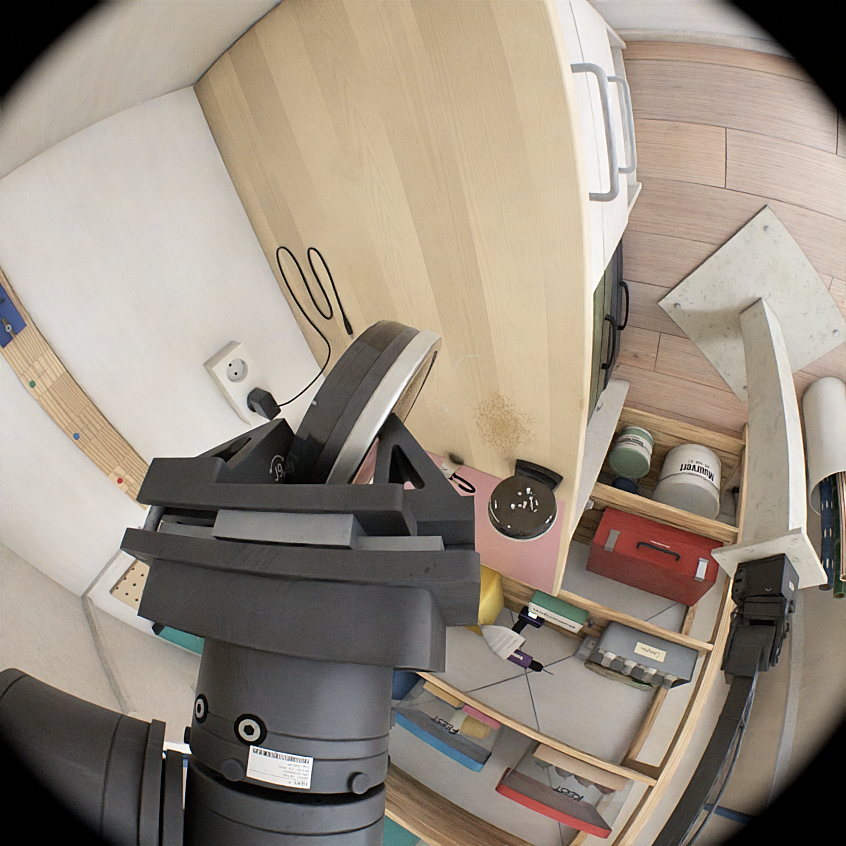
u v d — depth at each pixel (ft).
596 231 1.245
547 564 2.522
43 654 0.750
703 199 2.366
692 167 2.228
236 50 0.916
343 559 0.257
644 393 4.322
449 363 1.662
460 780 2.879
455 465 2.154
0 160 0.541
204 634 0.236
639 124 2.253
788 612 1.108
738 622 1.180
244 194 1.592
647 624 2.507
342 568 0.252
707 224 2.500
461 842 1.742
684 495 3.641
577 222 0.891
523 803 1.779
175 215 1.411
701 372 3.570
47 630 0.886
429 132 0.921
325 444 0.421
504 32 0.576
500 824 2.365
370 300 1.666
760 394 2.001
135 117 1.027
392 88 0.851
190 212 1.466
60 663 0.805
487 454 1.994
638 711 2.879
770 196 1.877
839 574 1.529
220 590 0.260
